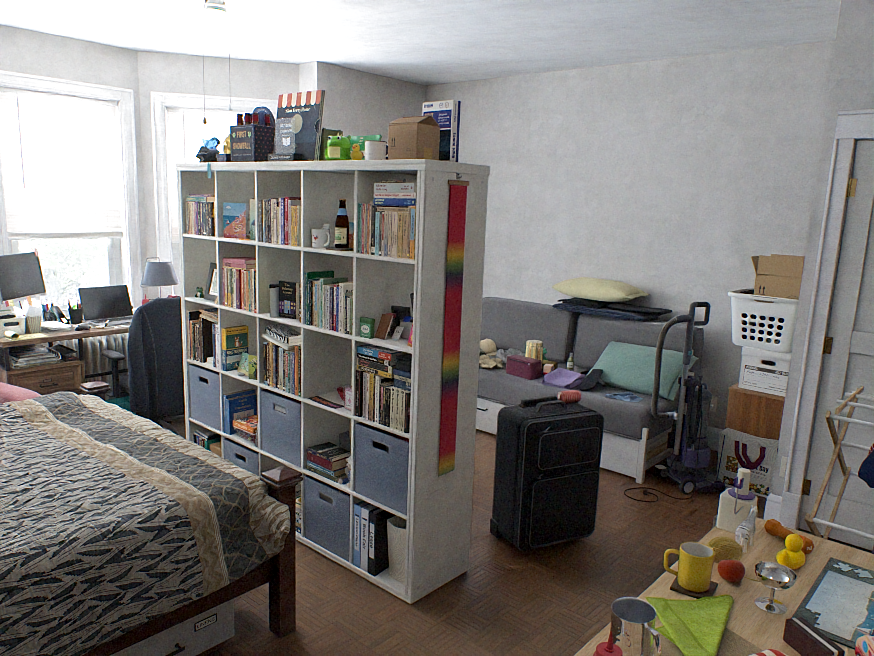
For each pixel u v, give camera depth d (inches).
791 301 157.27
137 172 208.04
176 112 209.76
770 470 158.49
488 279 236.77
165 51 202.51
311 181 118.95
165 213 212.35
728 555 70.52
